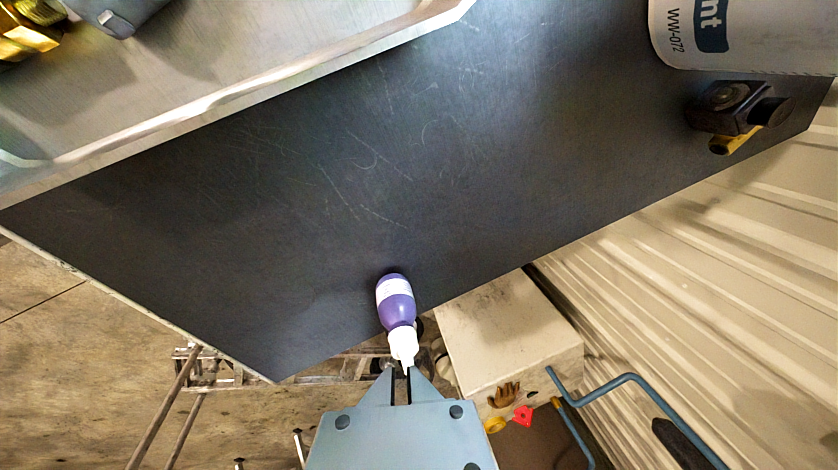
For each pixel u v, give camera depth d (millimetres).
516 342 1149
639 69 223
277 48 156
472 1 130
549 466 1471
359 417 109
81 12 115
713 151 275
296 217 219
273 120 178
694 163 300
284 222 219
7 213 170
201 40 146
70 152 158
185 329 251
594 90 223
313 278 256
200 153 178
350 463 91
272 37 153
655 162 285
